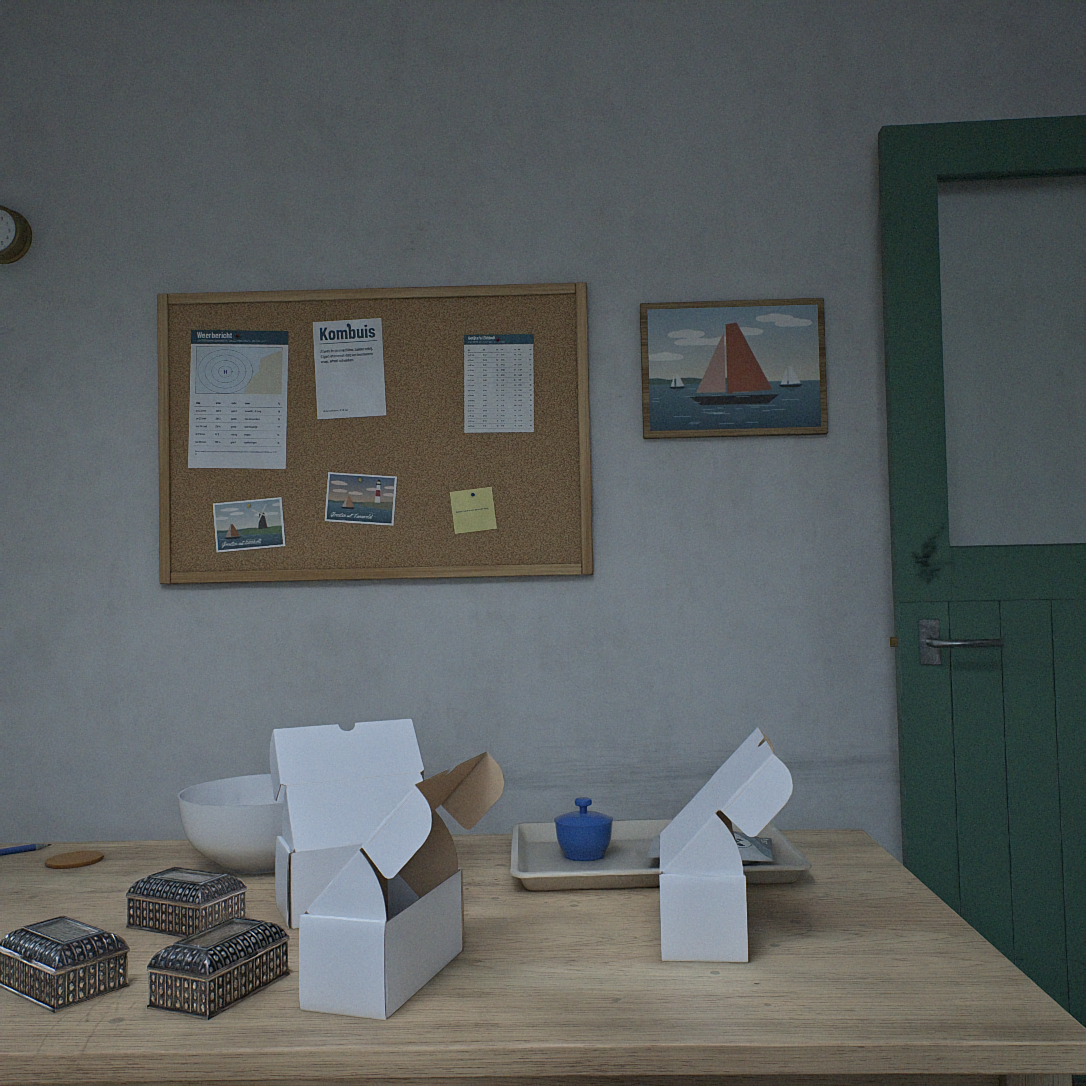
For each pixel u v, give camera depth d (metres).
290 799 1.366
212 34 2.281
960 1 2.241
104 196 2.274
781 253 2.231
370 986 1.037
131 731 2.228
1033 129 2.089
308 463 2.224
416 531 2.213
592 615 2.212
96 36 2.287
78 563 2.245
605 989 1.099
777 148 2.240
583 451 2.204
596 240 2.242
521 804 2.201
